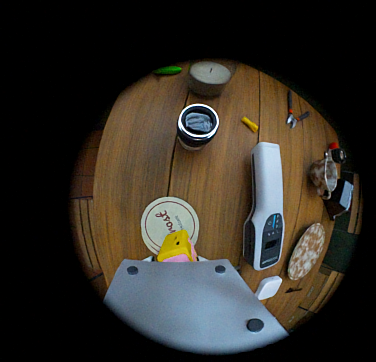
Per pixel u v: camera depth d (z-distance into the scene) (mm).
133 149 169
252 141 221
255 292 292
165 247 96
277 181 180
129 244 190
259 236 190
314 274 392
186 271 61
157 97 160
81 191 668
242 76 189
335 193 272
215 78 140
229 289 50
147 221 191
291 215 277
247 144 219
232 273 63
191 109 121
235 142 213
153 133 173
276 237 200
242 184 229
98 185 158
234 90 193
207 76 137
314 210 306
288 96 223
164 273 56
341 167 736
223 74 141
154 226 195
